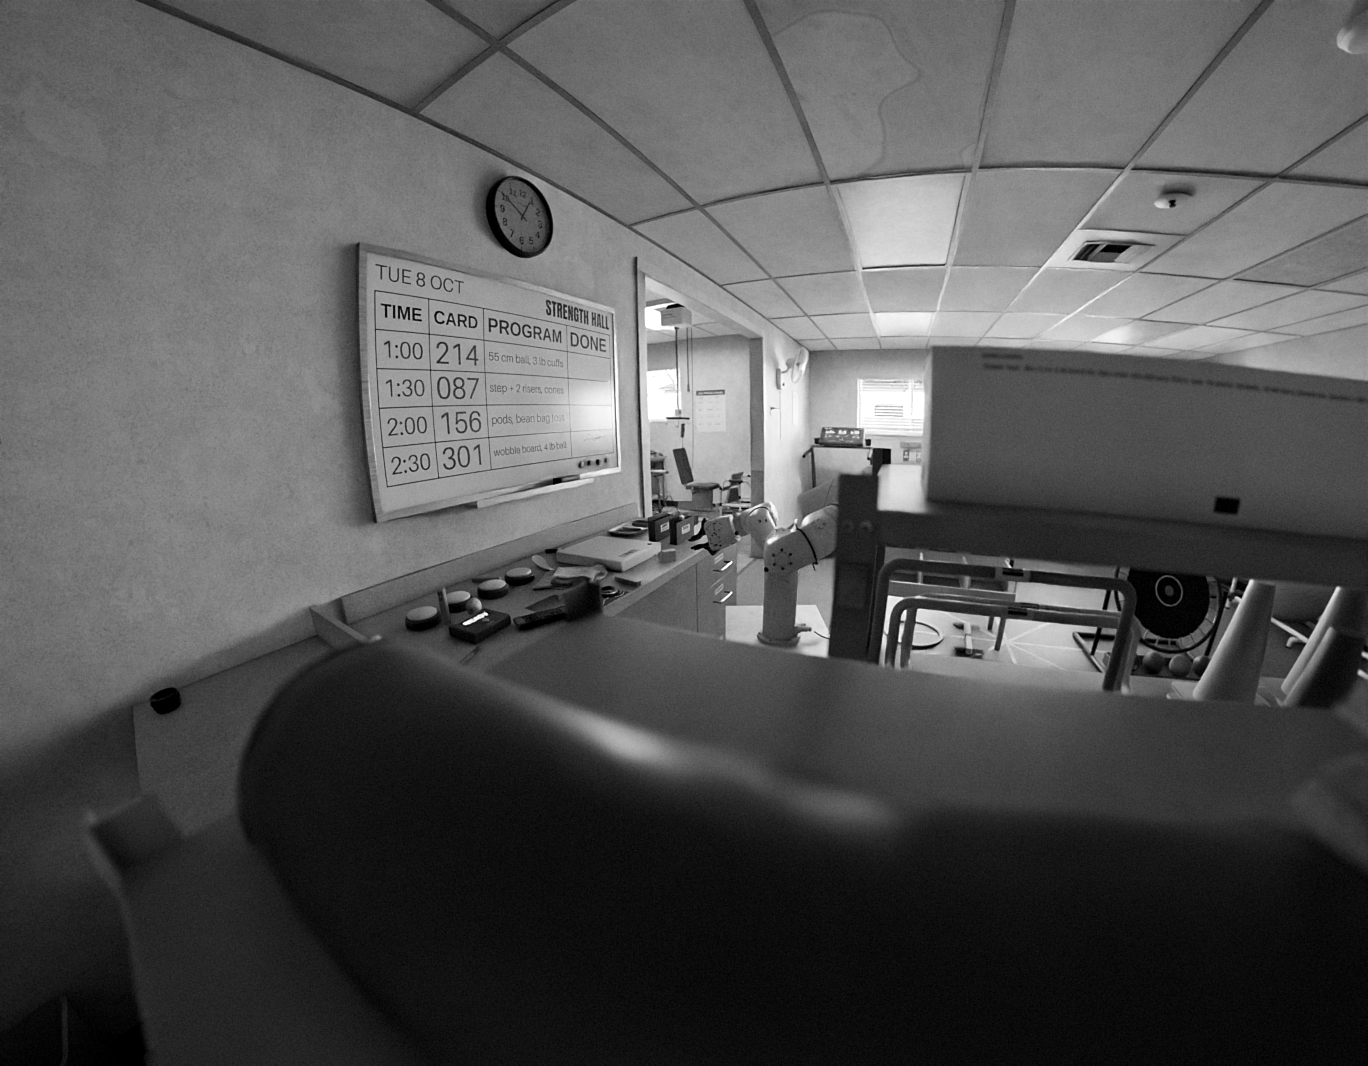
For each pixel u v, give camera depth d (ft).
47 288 1.187
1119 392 0.965
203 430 2.212
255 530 2.636
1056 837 0.280
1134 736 0.633
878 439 19.030
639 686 1.008
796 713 0.884
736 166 4.751
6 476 1.152
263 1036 0.226
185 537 2.158
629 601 4.178
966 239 6.256
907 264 7.858
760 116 3.701
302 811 0.373
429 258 3.607
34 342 1.189
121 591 1.768
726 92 3.324
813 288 10.037
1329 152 1.752
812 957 0.225
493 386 4.638
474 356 4.342
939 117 3.332
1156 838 0.247
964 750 0.709
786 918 0.253
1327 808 0.238
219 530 2.382
